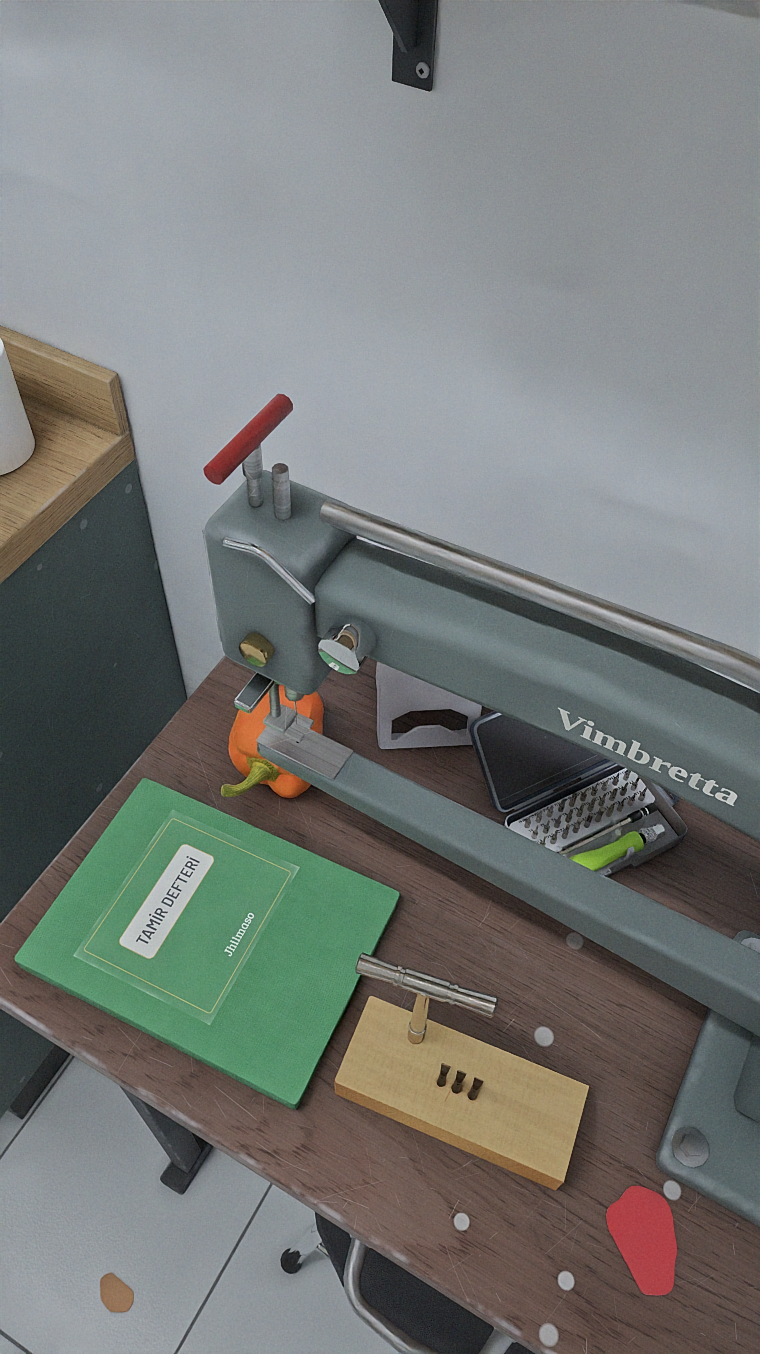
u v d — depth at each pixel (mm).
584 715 447
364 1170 629
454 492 750
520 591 434
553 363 625
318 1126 643
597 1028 687
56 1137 1330
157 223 706
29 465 858
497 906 738
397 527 453
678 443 621
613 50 481
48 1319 1209
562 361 621
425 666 482
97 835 761
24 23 641
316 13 541
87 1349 1193
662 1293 593
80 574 920
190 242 704
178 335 778
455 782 800
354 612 480
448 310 636
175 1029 661
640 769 455
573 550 731
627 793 781
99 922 703
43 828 1052
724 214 510
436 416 705
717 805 445
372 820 777
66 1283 1232
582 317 592
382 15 524
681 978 593
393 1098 627
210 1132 639
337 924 708
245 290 710
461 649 460
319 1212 629
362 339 688
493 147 545
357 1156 633
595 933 607
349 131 581
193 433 857
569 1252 606
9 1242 1256
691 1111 636
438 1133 629
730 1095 642
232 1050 654
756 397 573
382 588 477
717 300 544
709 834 779
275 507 482
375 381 710
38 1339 1197
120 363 838
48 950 690
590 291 577
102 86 646
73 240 761
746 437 594
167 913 709
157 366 817
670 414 609
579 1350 576
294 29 554
